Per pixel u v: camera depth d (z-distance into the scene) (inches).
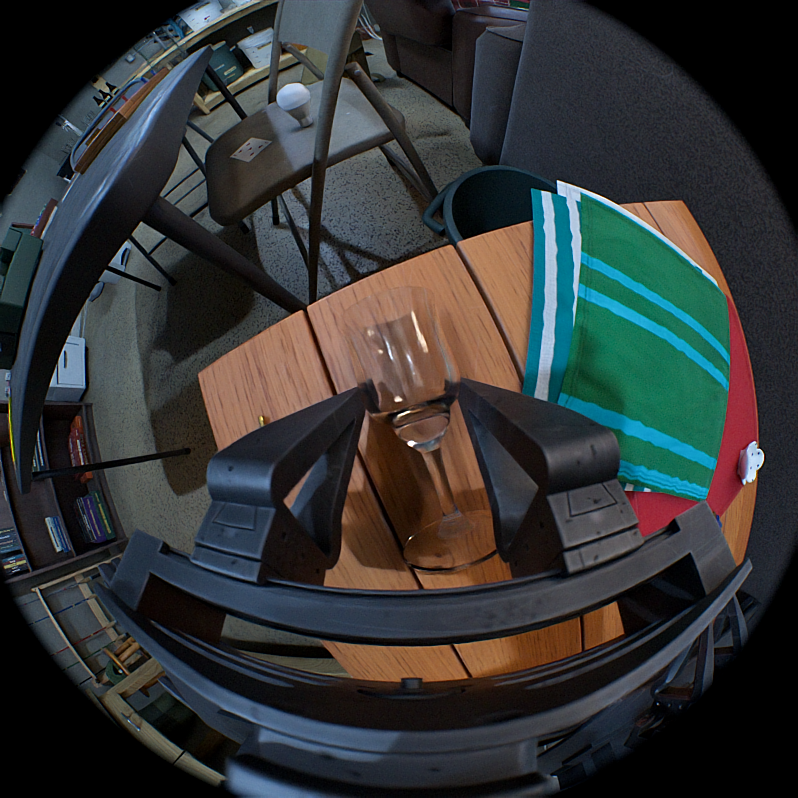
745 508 3.13
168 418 33.68
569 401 4.52
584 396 4.45
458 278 5.07
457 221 19.33
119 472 36.20
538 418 2.40
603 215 4.46
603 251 4.47
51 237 2.97
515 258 4.93
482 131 19.90
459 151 29.27
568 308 4.63
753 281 3.45
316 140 10.11
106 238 2.79
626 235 4.36
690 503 3.82
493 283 4.97
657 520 4.02
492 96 14.04
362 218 30.54
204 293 33.50
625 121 5.62
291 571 2.05
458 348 5.02
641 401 4.13
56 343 3.41
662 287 4.18
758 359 4.39
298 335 5.45
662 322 4.11
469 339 5.00
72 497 28.95
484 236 5.03
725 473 3.55
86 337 41.12
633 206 4.45
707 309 3.75
